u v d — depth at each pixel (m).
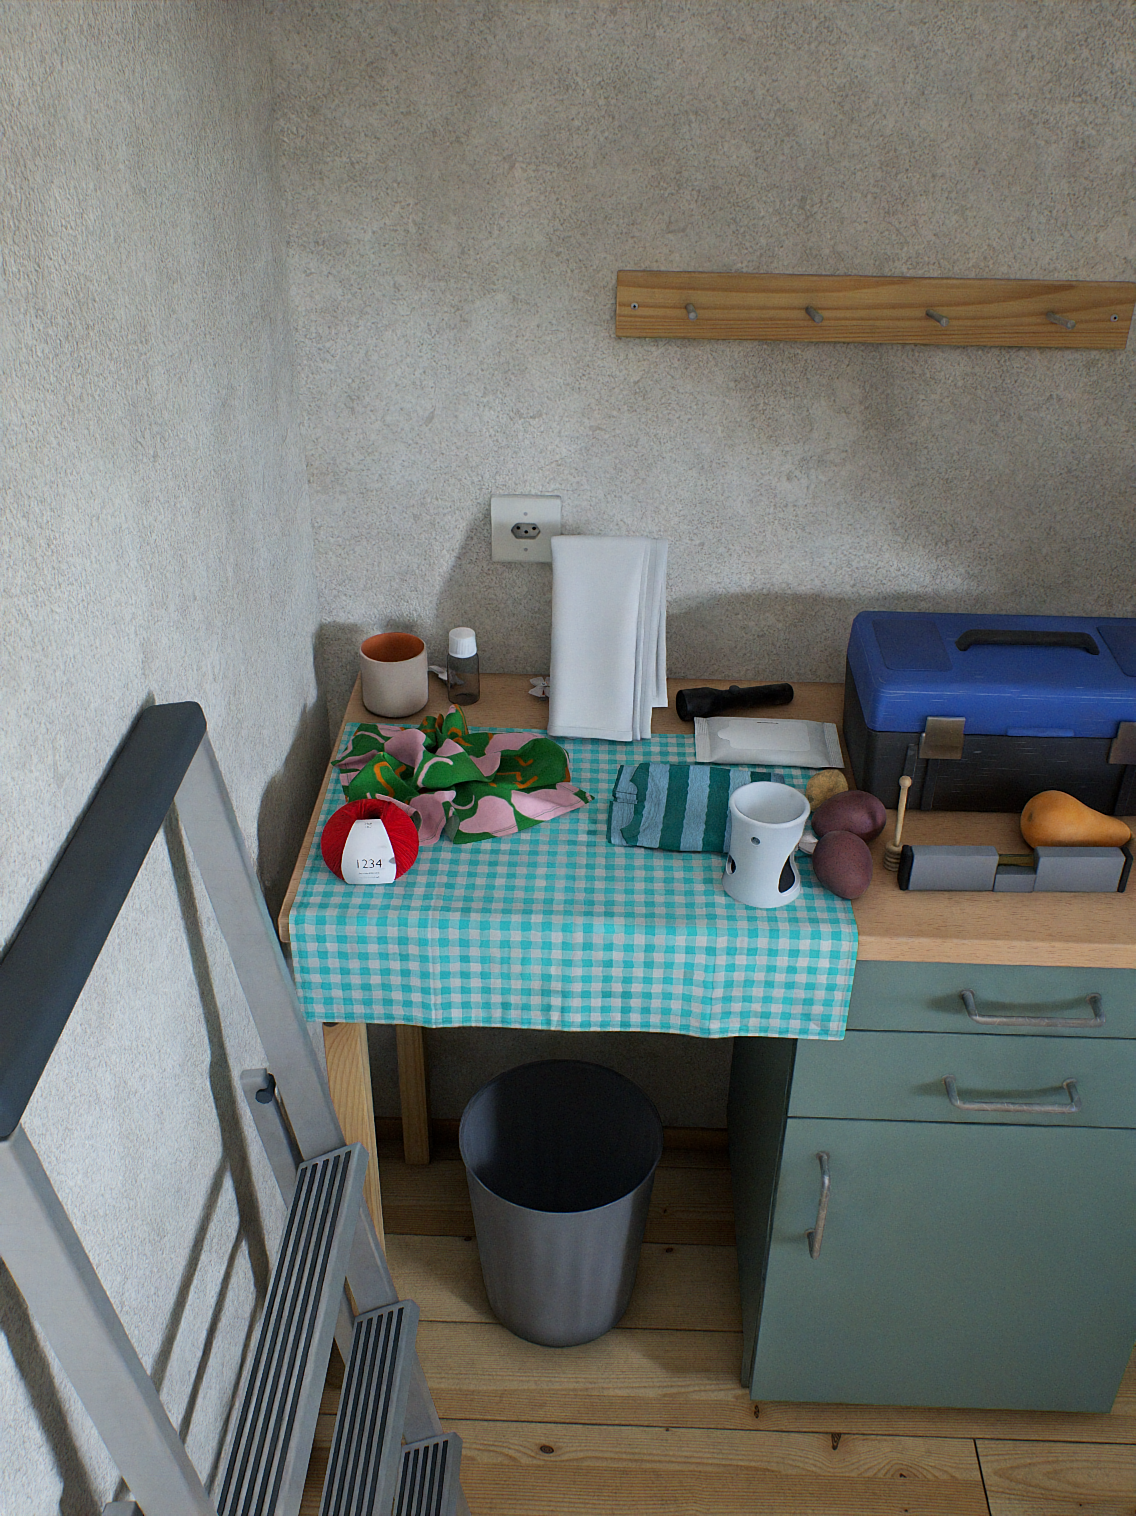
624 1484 1.807
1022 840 1.537
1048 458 1.659
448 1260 2.089
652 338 1.598
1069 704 1.498
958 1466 1.834
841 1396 1.820
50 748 0.933
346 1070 1.553
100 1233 1.056
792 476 1.680
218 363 1.303
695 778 1.604
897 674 1.513
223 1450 1.438
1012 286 1.539
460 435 1.665
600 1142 2.051
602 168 1.504
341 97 1.475
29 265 0.877
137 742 1.063
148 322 1.104
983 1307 1.718
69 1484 1.007
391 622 1.798
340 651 1.823
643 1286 2.056
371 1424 1.358
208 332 1.268
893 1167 1.594
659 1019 1.455
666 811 1.553
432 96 1.472
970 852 1.440
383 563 1.755
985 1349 1.760
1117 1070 1.505
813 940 1.395
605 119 1.479
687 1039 2.162
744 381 1.621
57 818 0.948
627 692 1.653
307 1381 1.135
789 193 1.512
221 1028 1.382
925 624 1.608
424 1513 1.520
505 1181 2.062
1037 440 1.648
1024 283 1.537
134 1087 1.124
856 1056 1.506
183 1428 1.291
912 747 1.527
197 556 1.255
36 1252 0.814
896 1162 1.589
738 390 1.627
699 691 1.723
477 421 1.656
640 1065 2.193
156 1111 1.183
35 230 0.884
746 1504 1.788
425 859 1.490
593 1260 1.861
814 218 1.525
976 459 1.662
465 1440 1.854
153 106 1.101
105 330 1.011
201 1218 1.331
